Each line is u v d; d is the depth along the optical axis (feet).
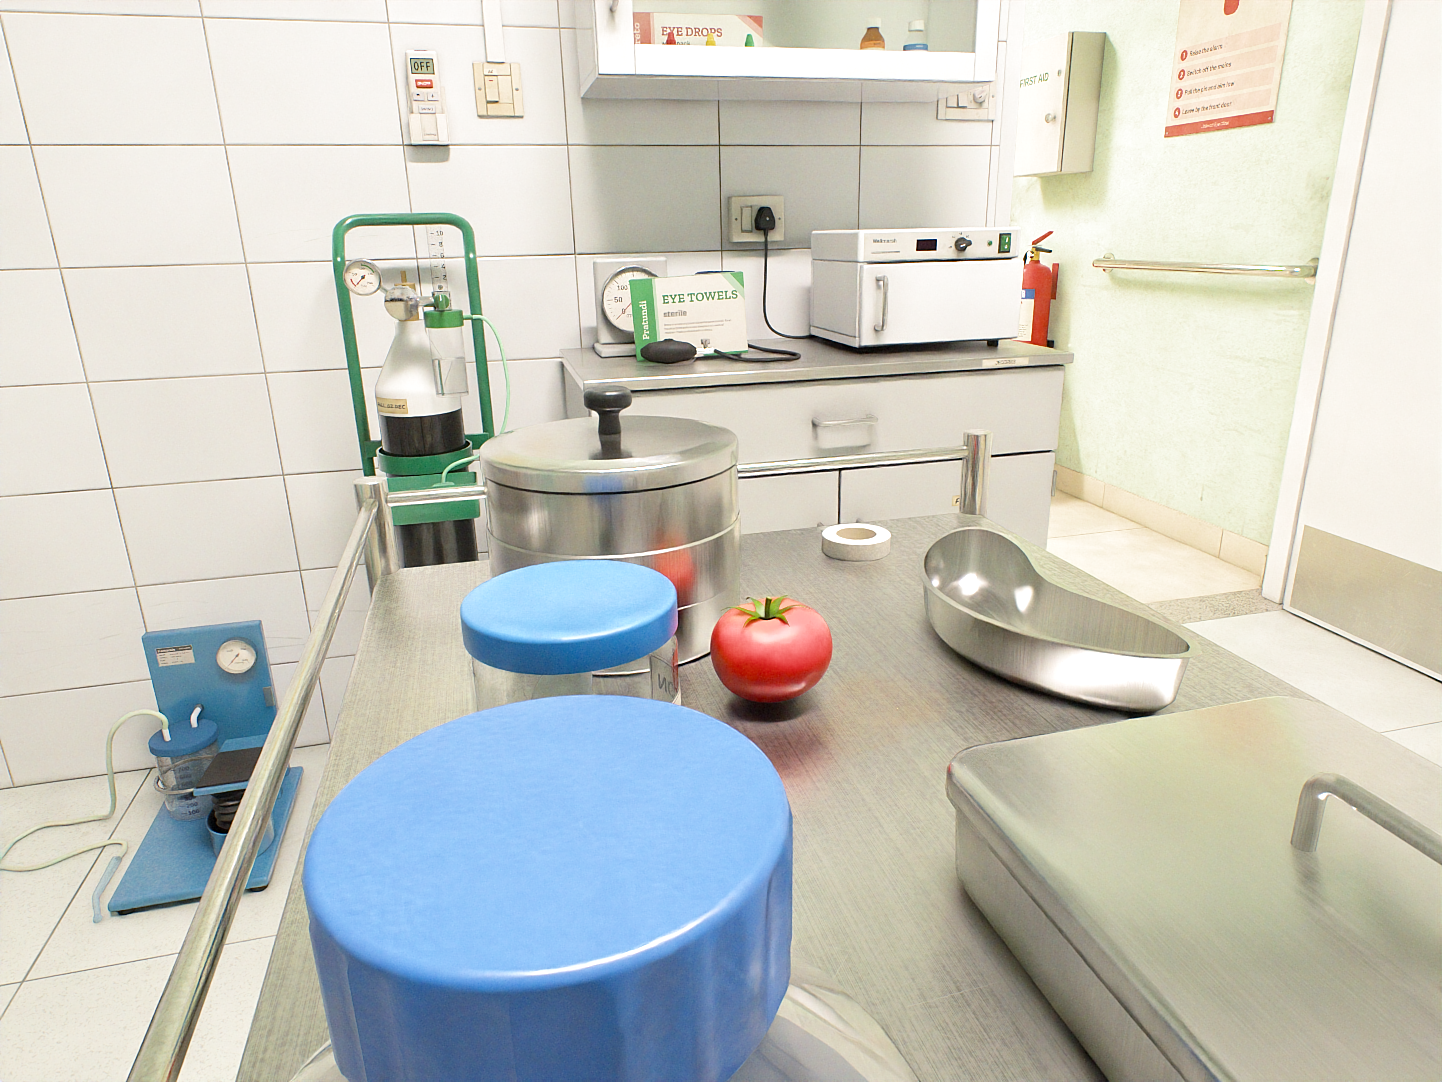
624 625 1.051
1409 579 7.229
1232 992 0.701
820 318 6.021
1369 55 7.228
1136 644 1.499
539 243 5.931
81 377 5.513
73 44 5.028
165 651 5.573
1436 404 6.891
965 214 6.589
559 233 5.943
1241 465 9.419
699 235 6.168
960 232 5.438
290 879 5.188
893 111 6.244
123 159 5.241
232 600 6.119
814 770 1.284
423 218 5.424
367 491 1.998
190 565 5.986
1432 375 6.899
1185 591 8.953
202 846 5.328
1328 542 7.907
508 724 0.301
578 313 6.123
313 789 6.034
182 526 5.903
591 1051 0.207
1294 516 8.344
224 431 5.798
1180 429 10.205
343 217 5.606
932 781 1.252
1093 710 1.426
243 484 5.920
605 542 1.487
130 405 5.622
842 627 1.742
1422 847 0.737
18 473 5.581
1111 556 9.937
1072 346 11.932
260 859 5.205
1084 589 1.898
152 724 6.231
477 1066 0.207
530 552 1.522
